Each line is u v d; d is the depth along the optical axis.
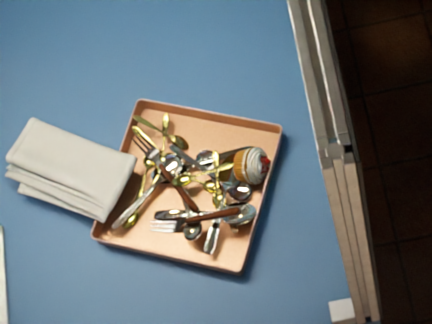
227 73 2.050
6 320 1.914
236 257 1.895
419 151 2.871
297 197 1.921
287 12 2.081
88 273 1.935
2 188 2.037
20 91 2.118
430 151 2.865
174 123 2.026
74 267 1.944
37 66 2.135
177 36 2.104
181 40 2.098
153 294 1.896
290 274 1.865
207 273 1.894
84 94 2.089
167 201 1.963
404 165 2.863
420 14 3.039
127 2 2.158
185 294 1.885
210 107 2.027
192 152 1.995
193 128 2.015
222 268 1.854
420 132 2.893
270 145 1.971
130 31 2.128
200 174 1.921
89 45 2.132
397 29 3.032
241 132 1.993
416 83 2.954
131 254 1.934
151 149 2.001
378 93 2.962
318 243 1.879
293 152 1.958
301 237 1.889
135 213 1.960
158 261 1.920
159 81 2.070
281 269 1.872
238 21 2.092
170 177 1.940
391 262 2.761
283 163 1.953
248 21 2.088
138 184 1.988
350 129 1.220
